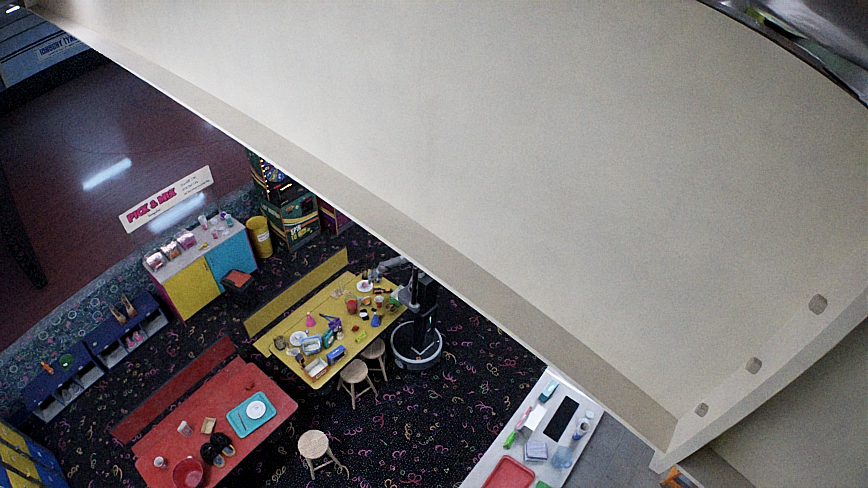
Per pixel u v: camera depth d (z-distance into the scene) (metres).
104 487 3.551
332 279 5.486
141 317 4.387
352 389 4.153
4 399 3.476
